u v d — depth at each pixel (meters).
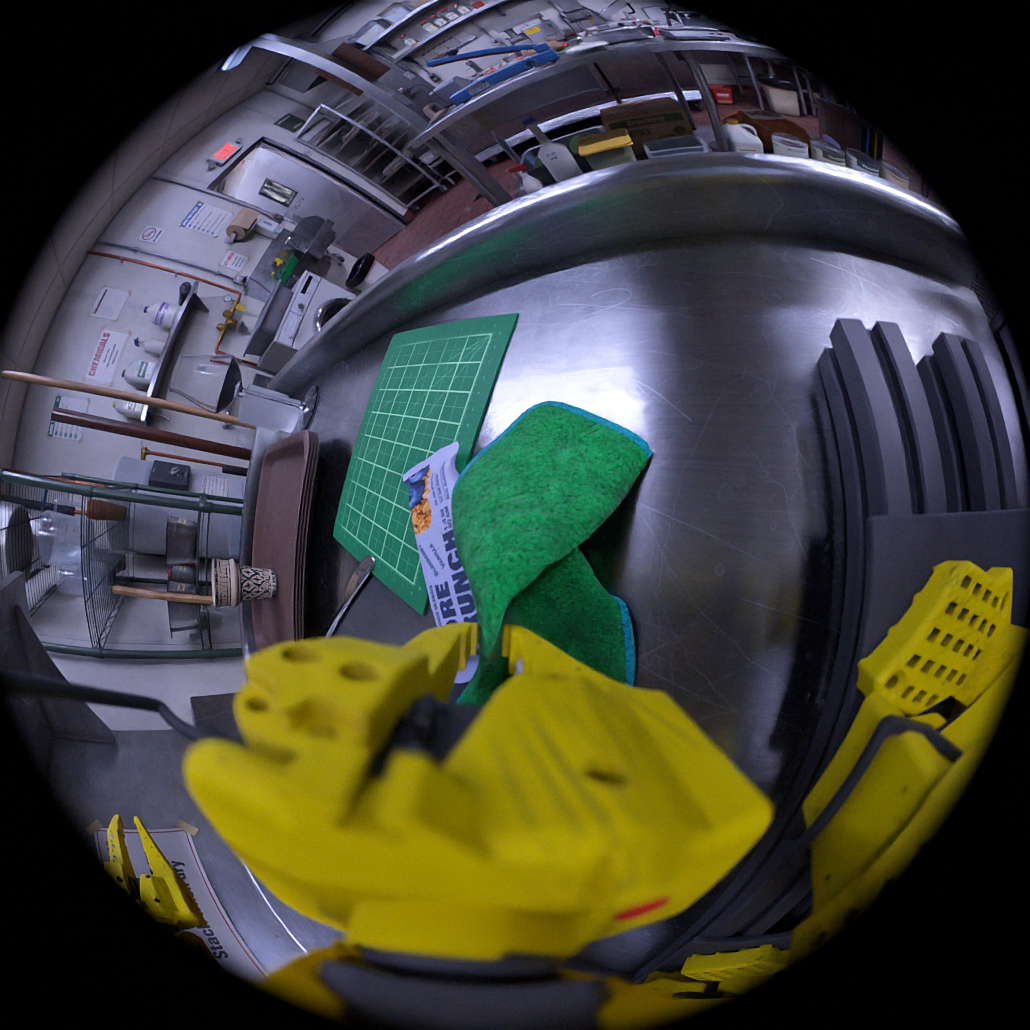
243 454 0.509
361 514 0.290
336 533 0.320
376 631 0.264
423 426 0.247
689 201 0.105
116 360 0.712
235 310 1.364
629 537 0.150
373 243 2.604
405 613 0.241
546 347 0.189
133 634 0.453
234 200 0.922
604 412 0.164
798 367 0.102
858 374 0.060
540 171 0.946
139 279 0.627
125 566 0.649
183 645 0.569
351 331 0.313
